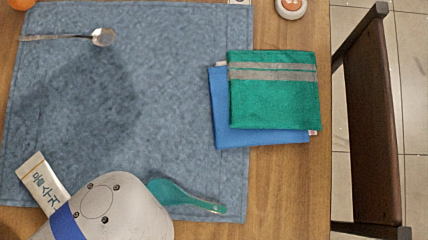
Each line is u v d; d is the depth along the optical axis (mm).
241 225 653
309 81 703
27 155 678
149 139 683
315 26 732
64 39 727
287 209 658
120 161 674
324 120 691
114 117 692
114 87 704
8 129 689
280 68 700
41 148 680
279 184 667
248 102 682
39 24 736
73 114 694
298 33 729
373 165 608
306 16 737
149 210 373
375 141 601
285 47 723
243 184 664
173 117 691
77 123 690
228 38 723
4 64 723
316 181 668
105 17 736
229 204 656
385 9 587
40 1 752
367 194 631
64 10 742
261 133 672
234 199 658
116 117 692
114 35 716
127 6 741
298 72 702
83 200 373
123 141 682
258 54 710
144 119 691
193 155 676
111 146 680
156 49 720
